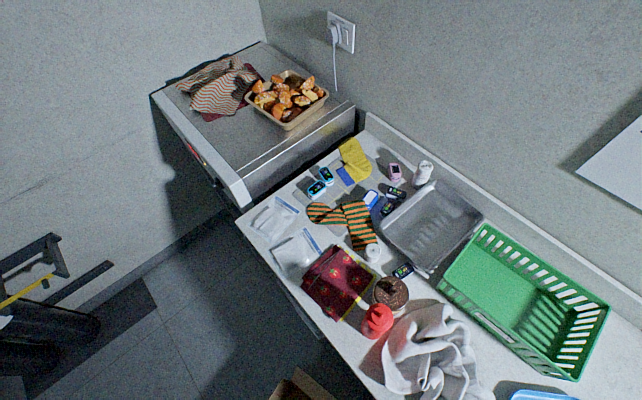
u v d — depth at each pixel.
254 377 1.429
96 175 1.164
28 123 0.914
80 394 1.417
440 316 0.669
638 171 0.518
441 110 0.781
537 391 0.610
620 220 0.597
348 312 0.721
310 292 0.755
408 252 0.811
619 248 0.632
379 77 0.888
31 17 0.775
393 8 0.712
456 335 0.671
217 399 1.386
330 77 1.084
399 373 0.655
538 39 0.523
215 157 0.898
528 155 0.667
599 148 0.550
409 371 0.656
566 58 0.508
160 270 1.745
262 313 1.590
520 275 0.760
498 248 0.761
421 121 0.861
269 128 0.958
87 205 1.219
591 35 0.466
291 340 1.513
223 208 1.847
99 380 1.446
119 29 0.917
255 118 0.987
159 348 1.515
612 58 0.463
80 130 1.024
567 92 0.537
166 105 1.040
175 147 1.327
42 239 1.163
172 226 1.640
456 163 0.852
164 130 1.237
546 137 0.613
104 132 1.081
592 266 0.694
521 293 0.739
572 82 0.522
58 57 0.862
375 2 0.741
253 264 1.744
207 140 0.940
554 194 0.674
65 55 0.870
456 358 0.627
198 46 1.112
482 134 0.728
